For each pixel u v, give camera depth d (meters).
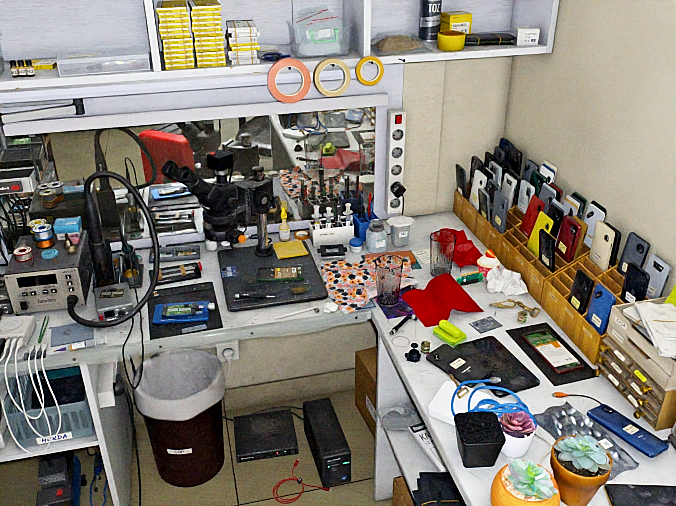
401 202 2.314
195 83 1.792
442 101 2.217
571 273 1.838
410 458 1.864
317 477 2.319
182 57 1.749
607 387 1.592
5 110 1.904
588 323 1.669
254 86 2.043
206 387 2.126
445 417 1.485
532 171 2.099
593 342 1.653
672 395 1.421
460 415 1.397
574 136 1.923
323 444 2.256
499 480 1.235
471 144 2.333
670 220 1.580
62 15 1.831
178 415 2.082
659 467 1.376
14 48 1.840
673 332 1.412
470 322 1.827
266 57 1.811
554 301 1.814
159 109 2.007
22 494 2.263
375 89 2.141
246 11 1.941
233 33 1.756
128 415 2.458
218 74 1.776
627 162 1.707
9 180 1.847
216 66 1.779
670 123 1.541
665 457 1.400
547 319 1.838
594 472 1.231
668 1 1.500
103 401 1.861
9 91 1.691
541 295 1.883
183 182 1.831
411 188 2.344
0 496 2.256
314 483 2.296
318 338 2.568
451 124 2.278
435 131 2.263
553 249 1.825
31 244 1.947
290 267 2.044
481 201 2.181
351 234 2.210
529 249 1.993
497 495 1.226
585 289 1.691
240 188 1.964
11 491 2.274
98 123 1.966
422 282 2.009
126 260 2.011
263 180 2.014
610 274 1.773
